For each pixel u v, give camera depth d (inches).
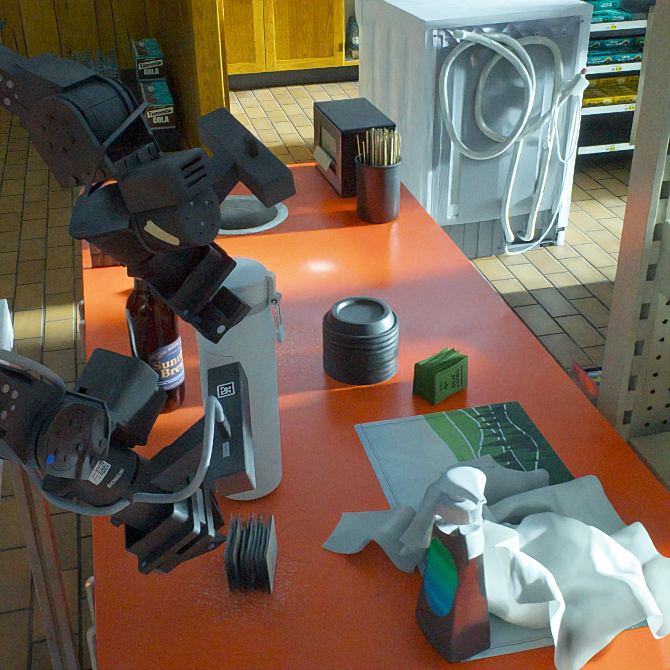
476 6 127.98
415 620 34.78
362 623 34.70
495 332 52.83
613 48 162.29
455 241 138.67
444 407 46.57
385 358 48.15
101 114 30.52
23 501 59.35
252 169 32.28
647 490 40.93
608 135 167.86
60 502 31.98
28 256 144.30
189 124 177.44
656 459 47.30
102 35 218.99
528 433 44.56
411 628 34.46
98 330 53.73
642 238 43.59
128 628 34.68
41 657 77.75
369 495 40.91
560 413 45.98
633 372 47.06
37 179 172.62
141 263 32.86
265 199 32.12
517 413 45.98
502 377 48.83
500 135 130.80
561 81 130.46
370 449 43.68
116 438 32.69
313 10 214.84
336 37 218.68
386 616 34.97
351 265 60.47
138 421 32.19
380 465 42.64
